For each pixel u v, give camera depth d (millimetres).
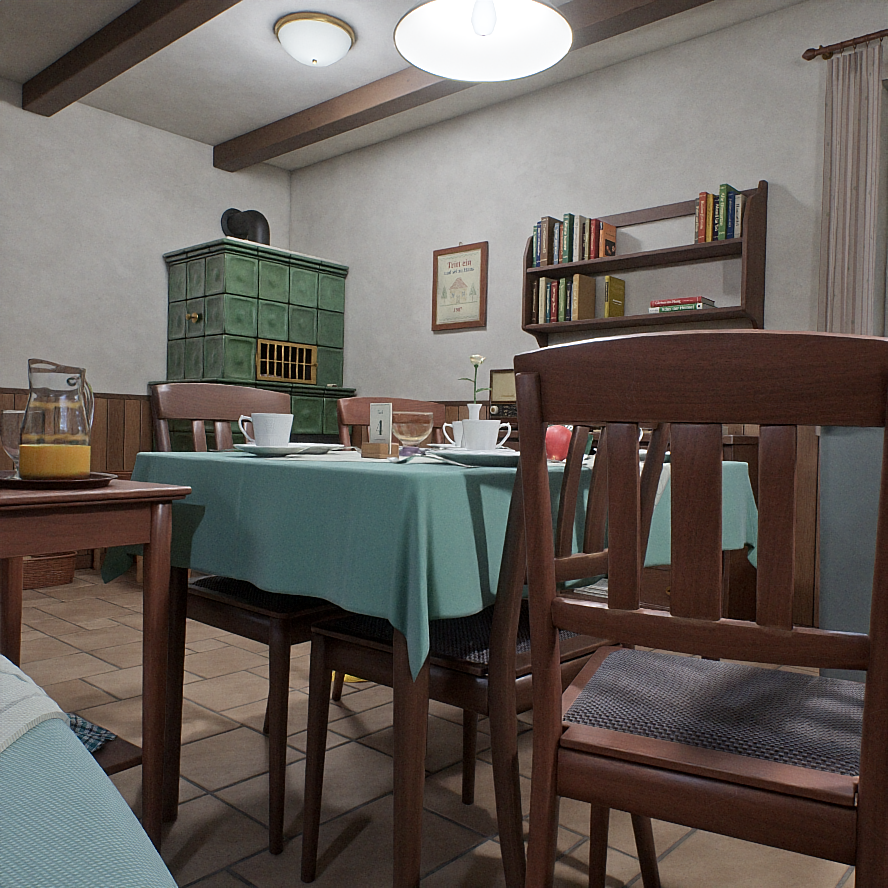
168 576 1336
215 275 4362
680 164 3476
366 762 1906
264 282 4496
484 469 1203
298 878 1407
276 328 4567
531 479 870
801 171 3136
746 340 741
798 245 3142
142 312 4587
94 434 4391
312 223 5183
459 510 1117
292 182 5329
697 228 3259
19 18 3408
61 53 3721
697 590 802
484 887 1393
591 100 3780
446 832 1582
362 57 3688
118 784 1757
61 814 108
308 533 1208
